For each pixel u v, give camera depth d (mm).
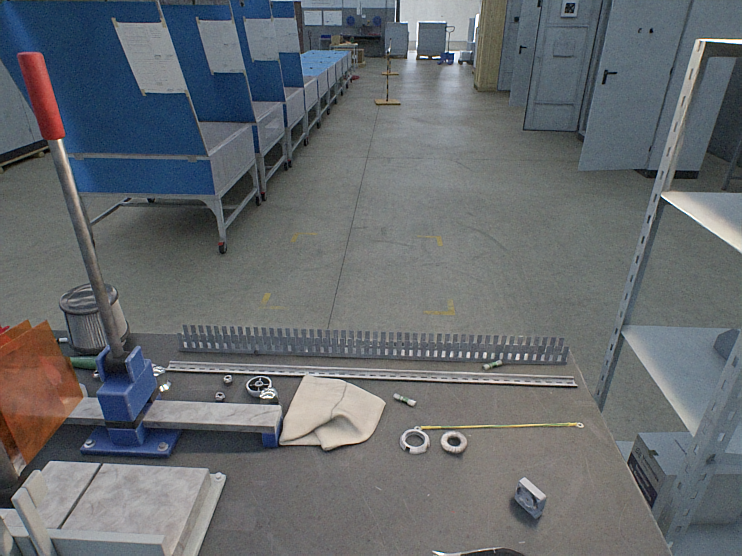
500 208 4742
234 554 809
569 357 1277
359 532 844
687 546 1151
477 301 3204
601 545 825
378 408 1090
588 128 5303
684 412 975
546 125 7357
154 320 2990
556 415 1092
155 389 1047
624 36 4900
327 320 2998
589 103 7157
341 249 3902
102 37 2813
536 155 6532
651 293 3306
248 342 1316
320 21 20960
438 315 3053
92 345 1226
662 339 1194
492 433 1044
